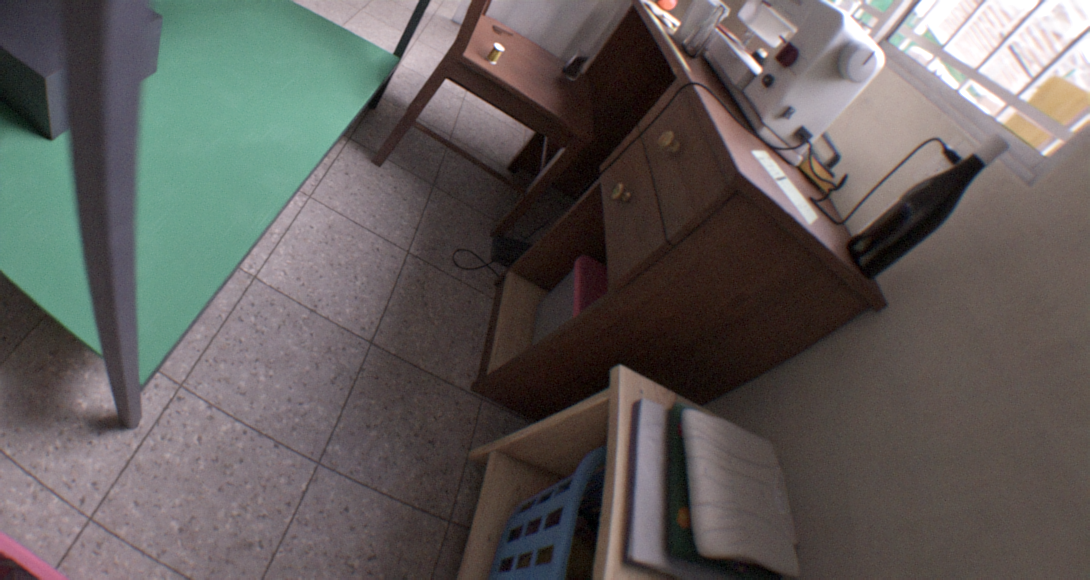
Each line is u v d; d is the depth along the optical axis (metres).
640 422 0.516
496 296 1.203
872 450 0.359
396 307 1.099
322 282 1.083
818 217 0.527
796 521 0.409
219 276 0.756
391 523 0.740
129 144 0.253
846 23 0.475
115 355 0.447
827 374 0.507
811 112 0.572
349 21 2.038
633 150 0.822
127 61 0.209
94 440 0.687
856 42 0.467
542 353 0.831
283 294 1.028
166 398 0.787
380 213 1.296
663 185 0.667
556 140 1.131
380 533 0.722
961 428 0.253
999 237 0.291
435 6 2.531
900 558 0.240
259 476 0.741
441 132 1.669
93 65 0.196
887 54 0.631
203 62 1.131
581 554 0.591
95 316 0.399
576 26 2.229
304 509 0.721
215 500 0.687
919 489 0.267
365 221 1.258
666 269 0.617
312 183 1.291
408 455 0.849
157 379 0.806
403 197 1.371
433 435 0.894
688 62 0.788
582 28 2.227
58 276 0.654
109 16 0.179
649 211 0.674
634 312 0.687
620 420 0.531
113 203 0.270
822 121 0.567
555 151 1.594
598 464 0.587
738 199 0.508
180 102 1.008
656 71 1.283
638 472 0.459
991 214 0.312
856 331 0.487
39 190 0.740
